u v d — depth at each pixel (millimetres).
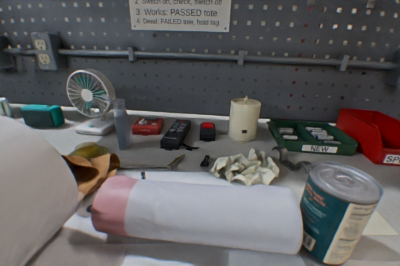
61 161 199
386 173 387
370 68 529
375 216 281
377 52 511
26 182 166
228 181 350
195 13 516
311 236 211
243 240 200
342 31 500
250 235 197
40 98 669
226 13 509
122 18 540
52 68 571
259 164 369
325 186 187
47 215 180
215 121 630
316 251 210
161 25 536
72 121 592
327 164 231
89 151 398
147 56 555
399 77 488
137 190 224
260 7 497
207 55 537
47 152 190
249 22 1983
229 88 592
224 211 205
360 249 233
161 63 581
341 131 509
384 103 563
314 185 200
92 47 581
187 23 528
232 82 584
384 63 500
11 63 618
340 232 190
